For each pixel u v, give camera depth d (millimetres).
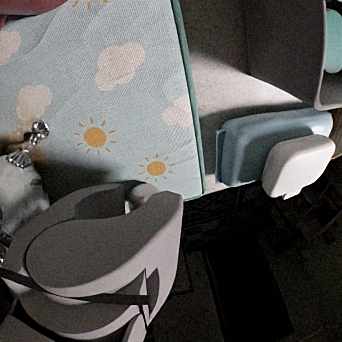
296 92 91
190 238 2637
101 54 90
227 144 169
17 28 51
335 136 180
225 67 140
